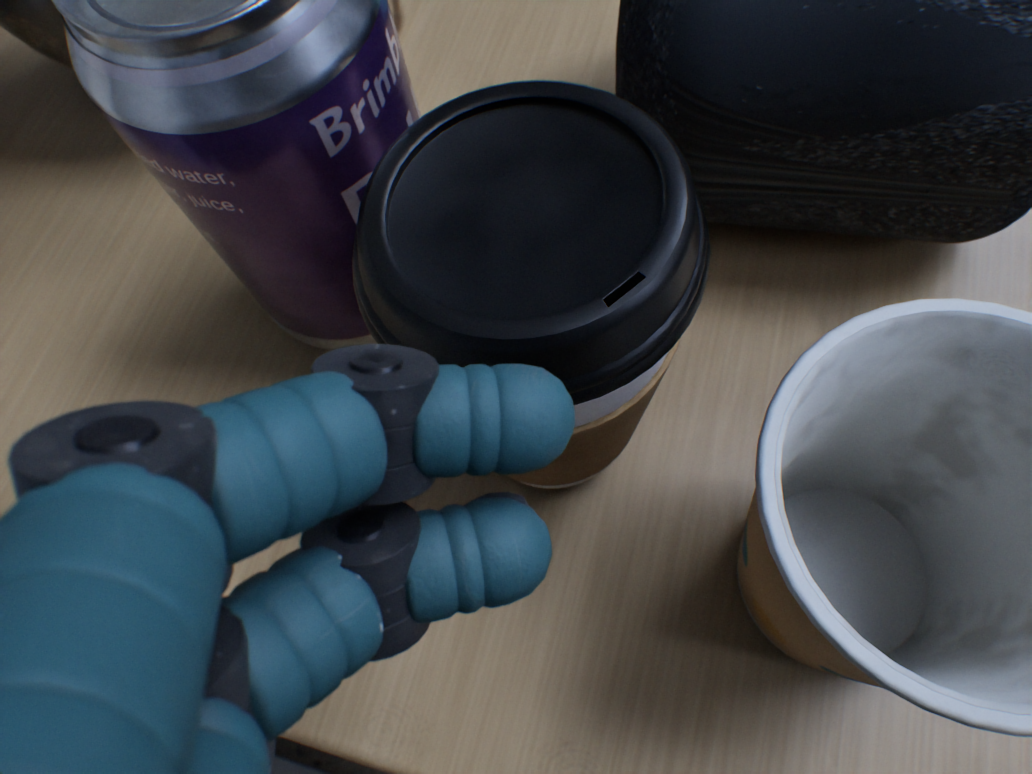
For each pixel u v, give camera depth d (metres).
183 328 0.247
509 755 0.188
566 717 0.190
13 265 0.264
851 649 0.111
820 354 0.131
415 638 0.075
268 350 0.240
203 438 0.054
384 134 0.163
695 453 0.215
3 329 0.253
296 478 0.059
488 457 0.071
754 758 0.183
